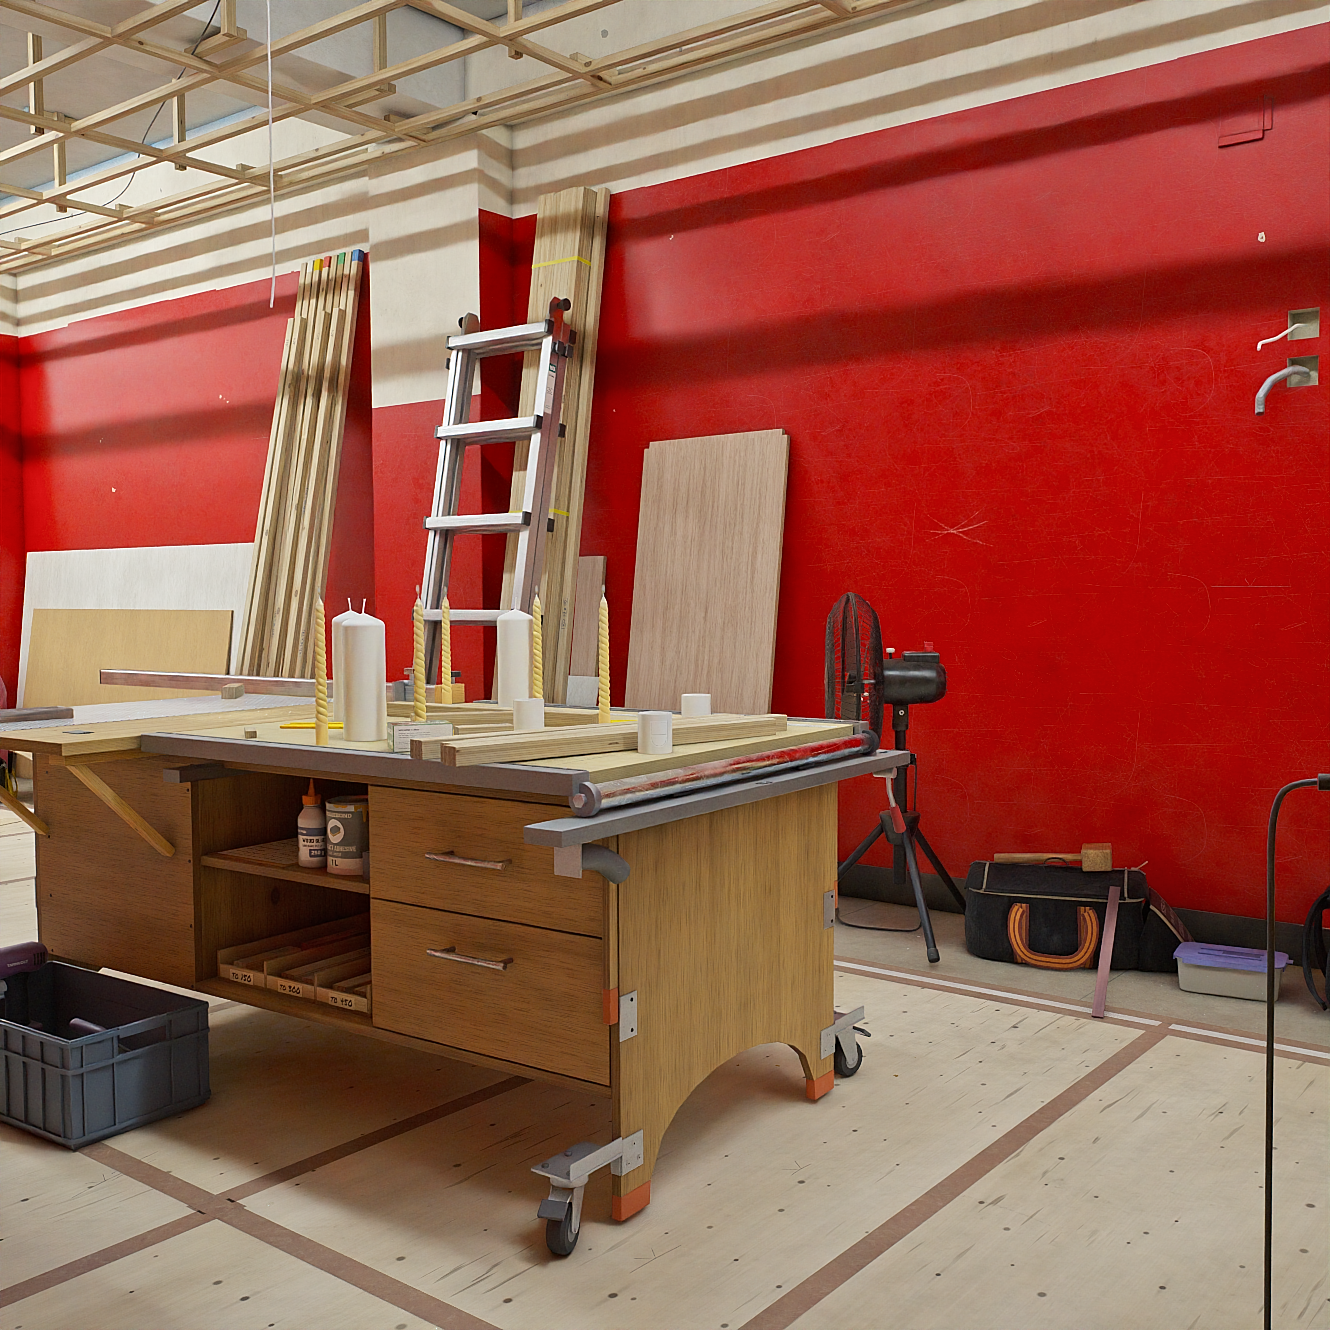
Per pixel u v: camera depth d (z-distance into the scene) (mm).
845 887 4432
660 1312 1882
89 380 7122
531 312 4963
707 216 4653
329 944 2771
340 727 2685
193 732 2629
